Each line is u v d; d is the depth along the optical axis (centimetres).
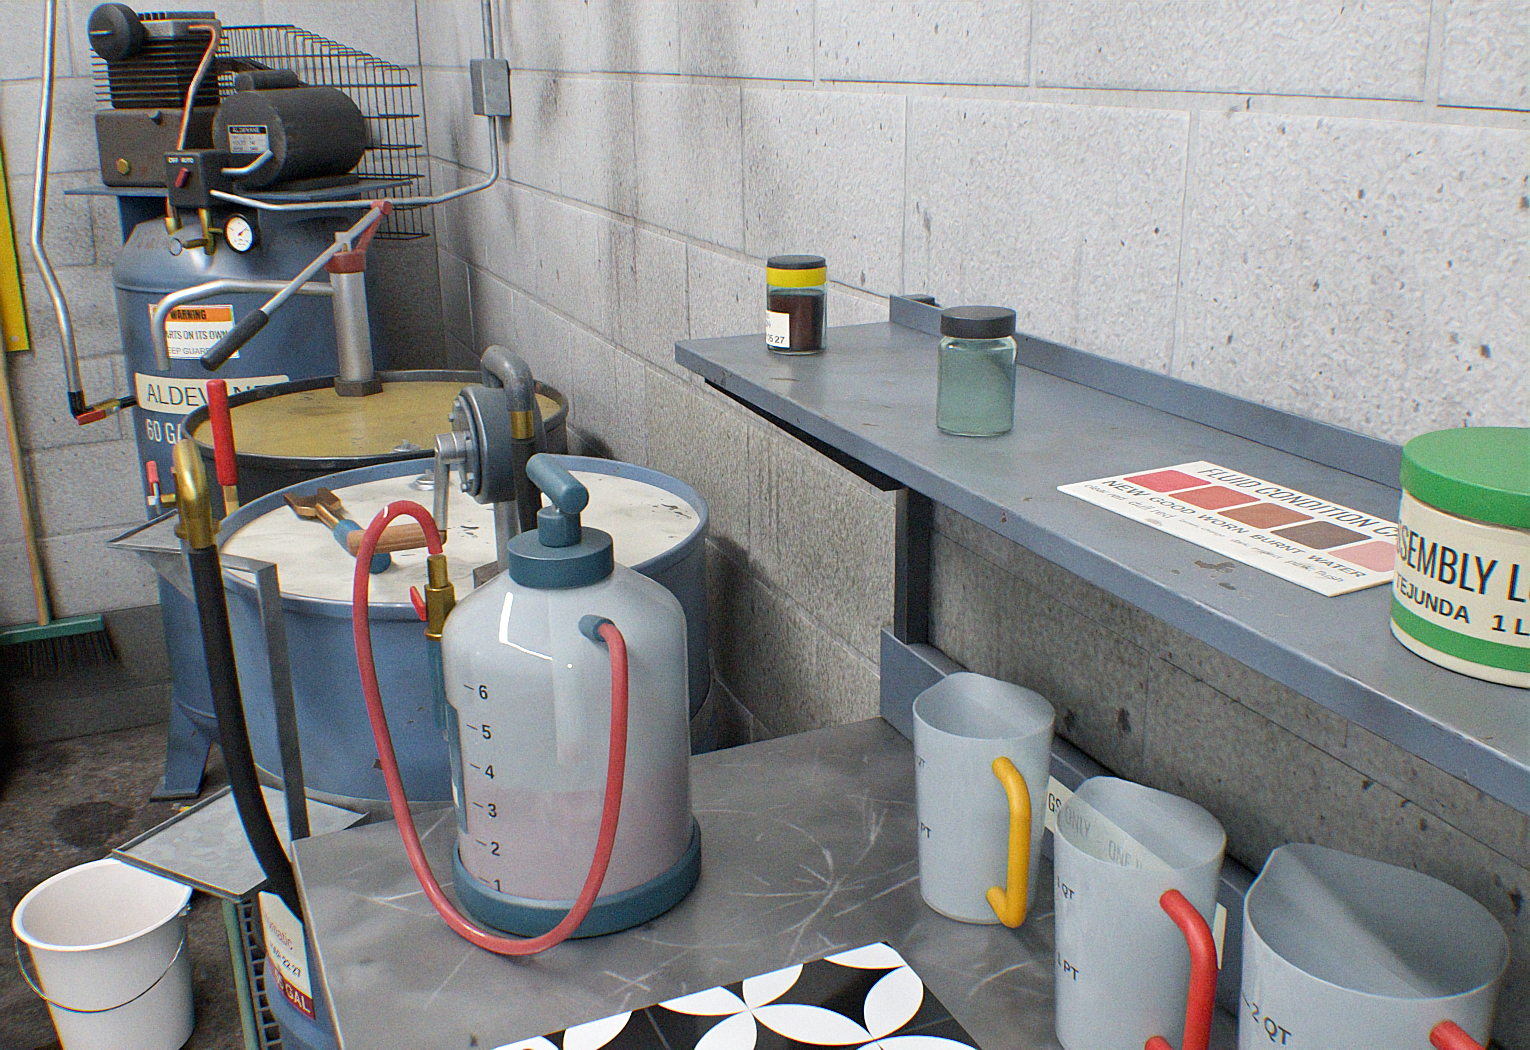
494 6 271.7
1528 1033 84.2
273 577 137.6
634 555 167.0
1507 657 57.6
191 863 145.5
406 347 358.9
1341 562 71.6
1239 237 98.0
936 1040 102.7
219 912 280.4
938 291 135.5
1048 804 123.9
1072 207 114.7
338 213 293.2
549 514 113.5
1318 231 91.4
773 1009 106.1
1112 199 110.0
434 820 133.0
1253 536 75.5
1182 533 76.1
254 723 161.9
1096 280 113.1
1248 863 106.0
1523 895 83.4
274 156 269.7
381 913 118.8
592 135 226.9
